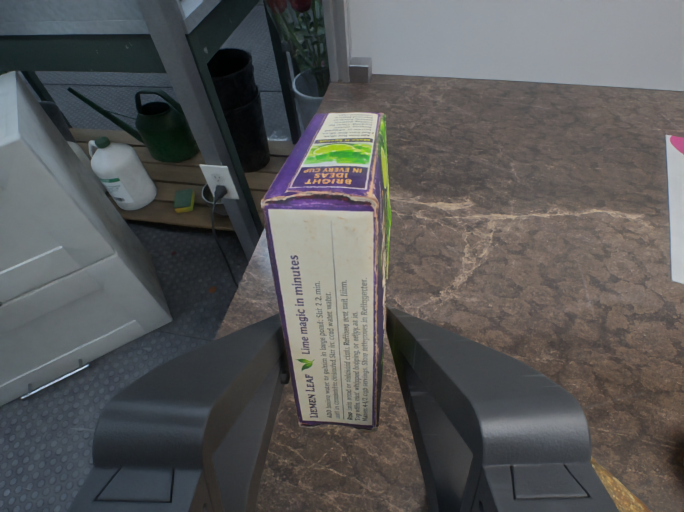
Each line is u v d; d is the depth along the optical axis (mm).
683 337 431
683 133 640
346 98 770
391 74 813
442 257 522
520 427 67
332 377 119
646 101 699
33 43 963
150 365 1283
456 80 782
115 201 1514
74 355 1245
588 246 515
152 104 1615
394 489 364
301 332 109
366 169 97
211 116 990
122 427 67
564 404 70
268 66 2436
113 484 64
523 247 522
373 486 367
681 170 586
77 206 937
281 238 92
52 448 1142
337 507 359
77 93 1589
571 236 527
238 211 1215
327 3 693
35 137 879
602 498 62
